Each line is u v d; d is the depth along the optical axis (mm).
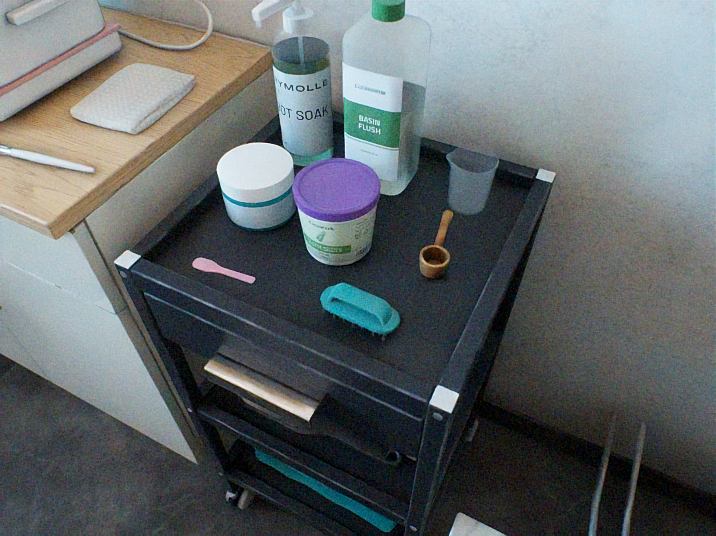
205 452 1069
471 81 713
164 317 622
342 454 771
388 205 666
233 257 611
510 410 1172
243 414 813
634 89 626
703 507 1078
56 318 847
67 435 1217
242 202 606
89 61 746
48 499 1125
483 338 516
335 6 732
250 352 576
